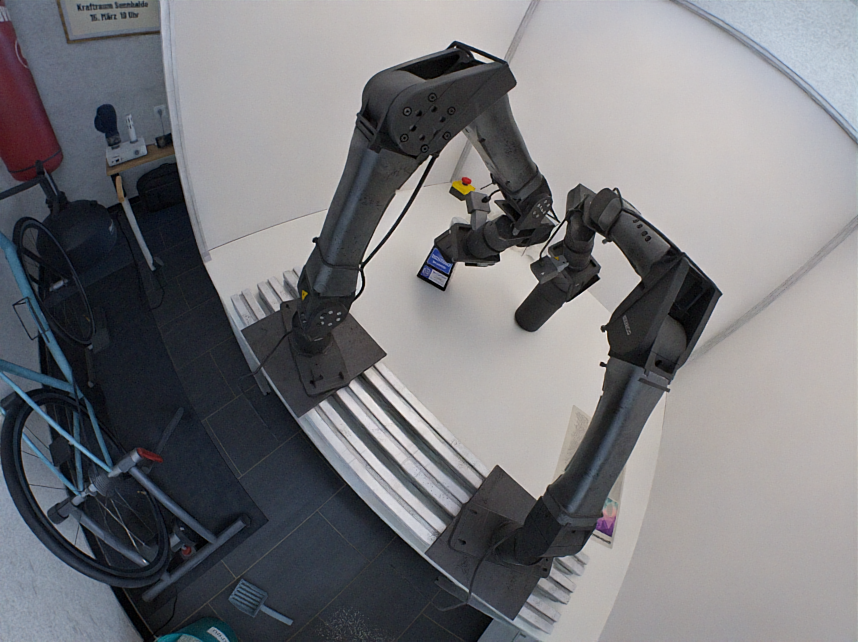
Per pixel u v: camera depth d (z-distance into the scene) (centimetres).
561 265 52.3
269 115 41.9
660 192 65.2
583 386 67.0
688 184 58.3
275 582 69.8
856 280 24.0
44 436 47.4
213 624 47.0
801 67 32.6
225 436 95.4
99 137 88.8
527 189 35.0
